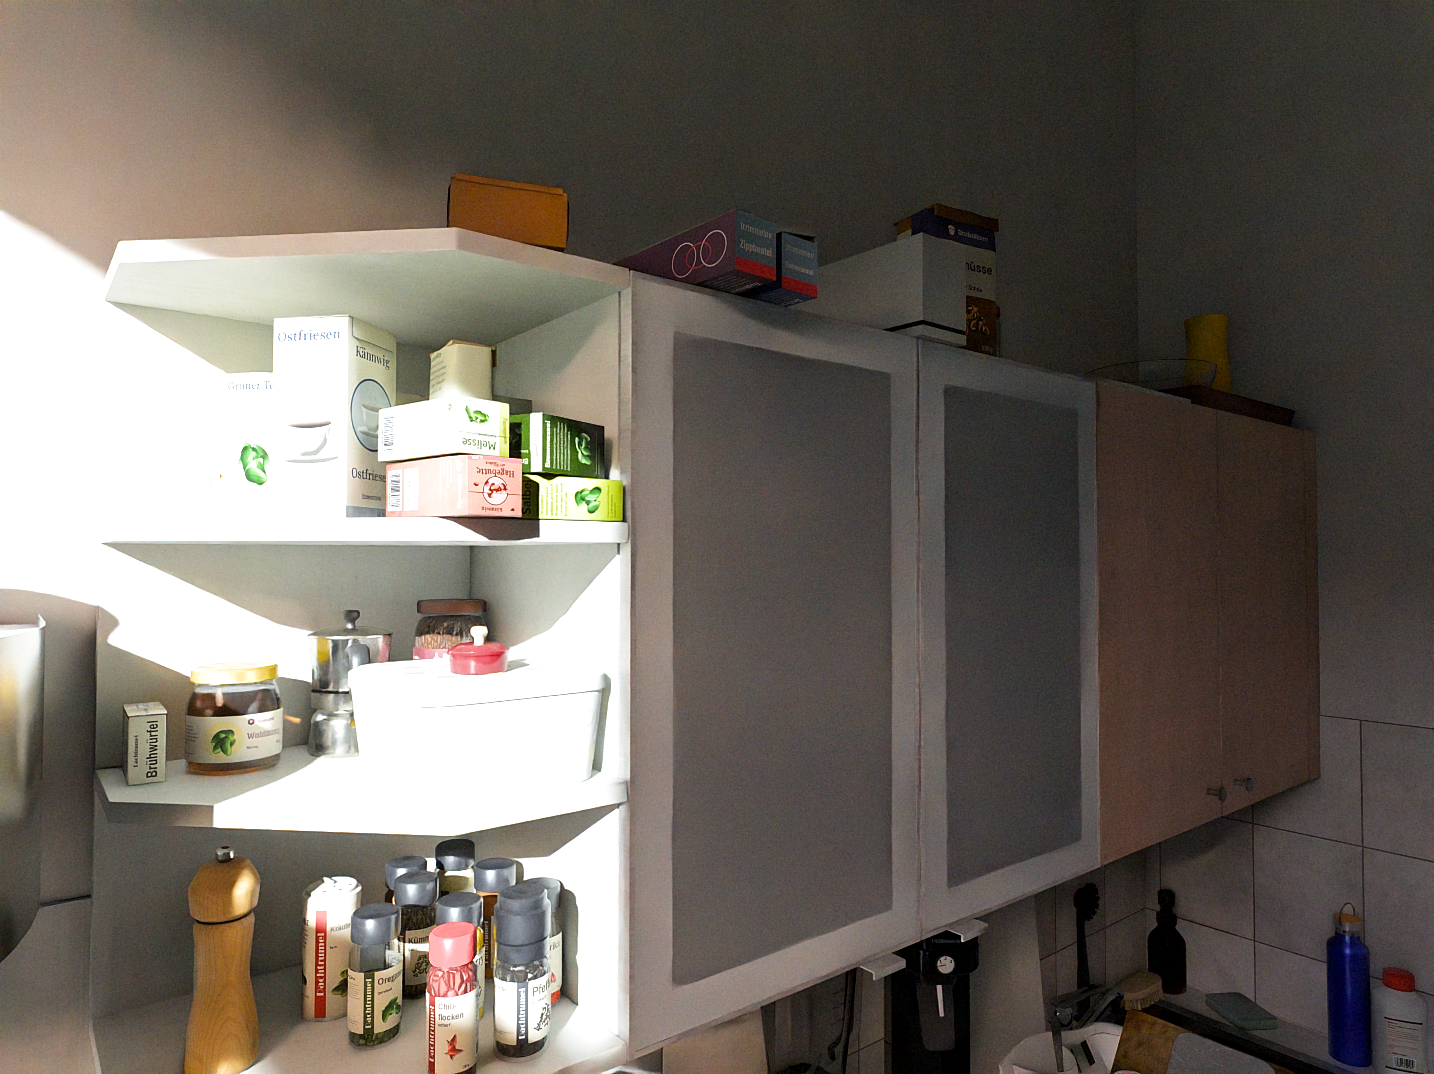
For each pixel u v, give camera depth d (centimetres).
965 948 133.8
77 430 84.9
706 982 84.2
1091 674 128.1
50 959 82.3
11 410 81.8
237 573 90.9
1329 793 180.9
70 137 85.0
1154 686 139.4
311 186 98.3
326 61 99.5
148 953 85.6
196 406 88.9
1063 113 194.8
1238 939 193.7
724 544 86.6
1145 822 136.8
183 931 87.4
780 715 90.7
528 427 73.8
